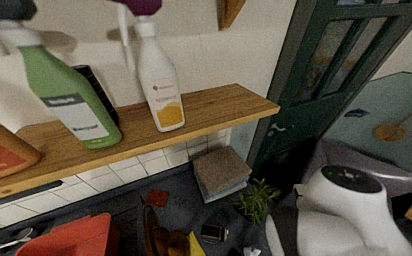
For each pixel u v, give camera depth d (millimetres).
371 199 179
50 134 348
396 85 1289
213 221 611
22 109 366
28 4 158
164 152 678
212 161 680
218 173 624
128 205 686
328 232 180
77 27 312
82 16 305
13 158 241
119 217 644
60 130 361
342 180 203
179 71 464
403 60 1100
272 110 400
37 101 368
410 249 153
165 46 403
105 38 342
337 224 187
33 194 518
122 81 416
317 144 1207
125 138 320
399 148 1380
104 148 296
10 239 555
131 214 652
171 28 381
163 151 675
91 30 324
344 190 194
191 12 376
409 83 1220
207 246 543
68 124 244
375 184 189
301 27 524
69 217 655
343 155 1127
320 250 170
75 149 298
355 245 165
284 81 703
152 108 284
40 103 373
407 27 814
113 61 377
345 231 178
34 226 632
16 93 342
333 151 1169
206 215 632
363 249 161
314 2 497
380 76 1121
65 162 269
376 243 160
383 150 1489
